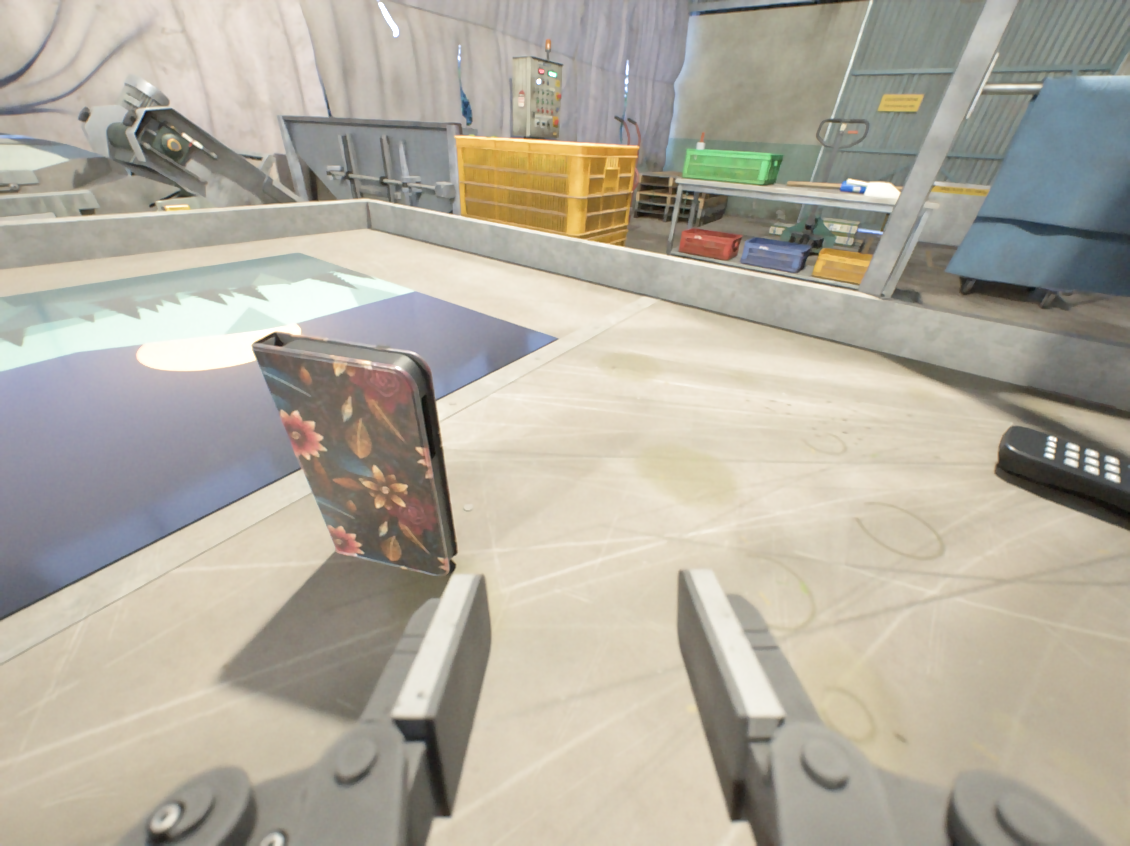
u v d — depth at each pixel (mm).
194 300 651
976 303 3434
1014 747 208
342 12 2959
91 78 2203
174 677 215
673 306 749
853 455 403
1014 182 500
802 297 651
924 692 227
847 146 4003
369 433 208
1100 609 275
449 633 80
